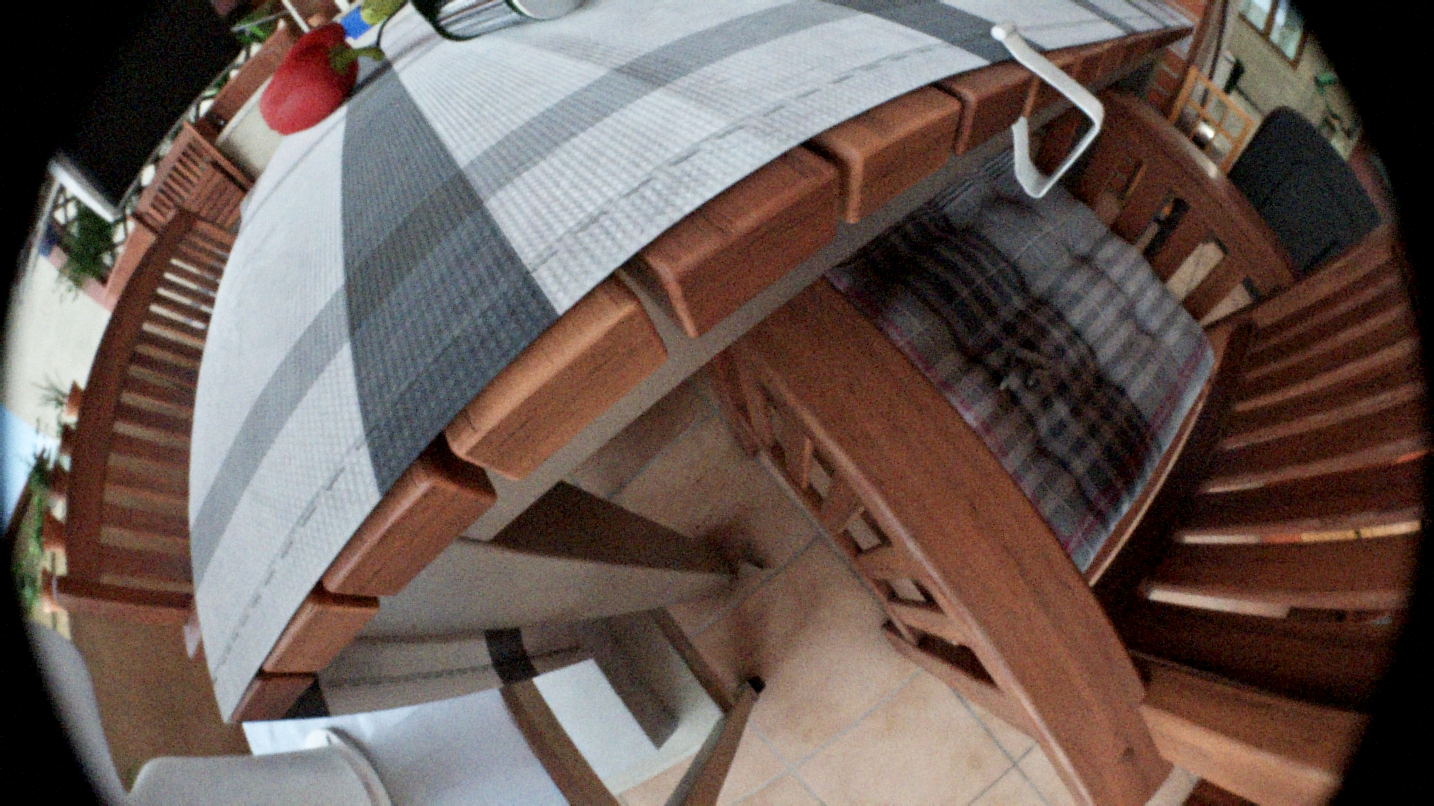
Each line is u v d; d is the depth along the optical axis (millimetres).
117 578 379
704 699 534
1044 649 147
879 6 86
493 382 62
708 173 66
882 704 668
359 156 114
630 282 97
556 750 208
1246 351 222
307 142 171
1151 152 271
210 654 56
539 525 195
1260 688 62
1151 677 128
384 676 130
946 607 172
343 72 164
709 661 749
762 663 733
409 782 189
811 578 768
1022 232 361
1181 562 180
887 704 667
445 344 64
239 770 99
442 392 61
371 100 152
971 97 69
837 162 71
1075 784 119
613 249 63
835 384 205
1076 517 281
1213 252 782
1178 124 561
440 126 100
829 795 623
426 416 60
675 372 140
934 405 193
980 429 319
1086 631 144
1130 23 86
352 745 198
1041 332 326
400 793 186
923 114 67
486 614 185
